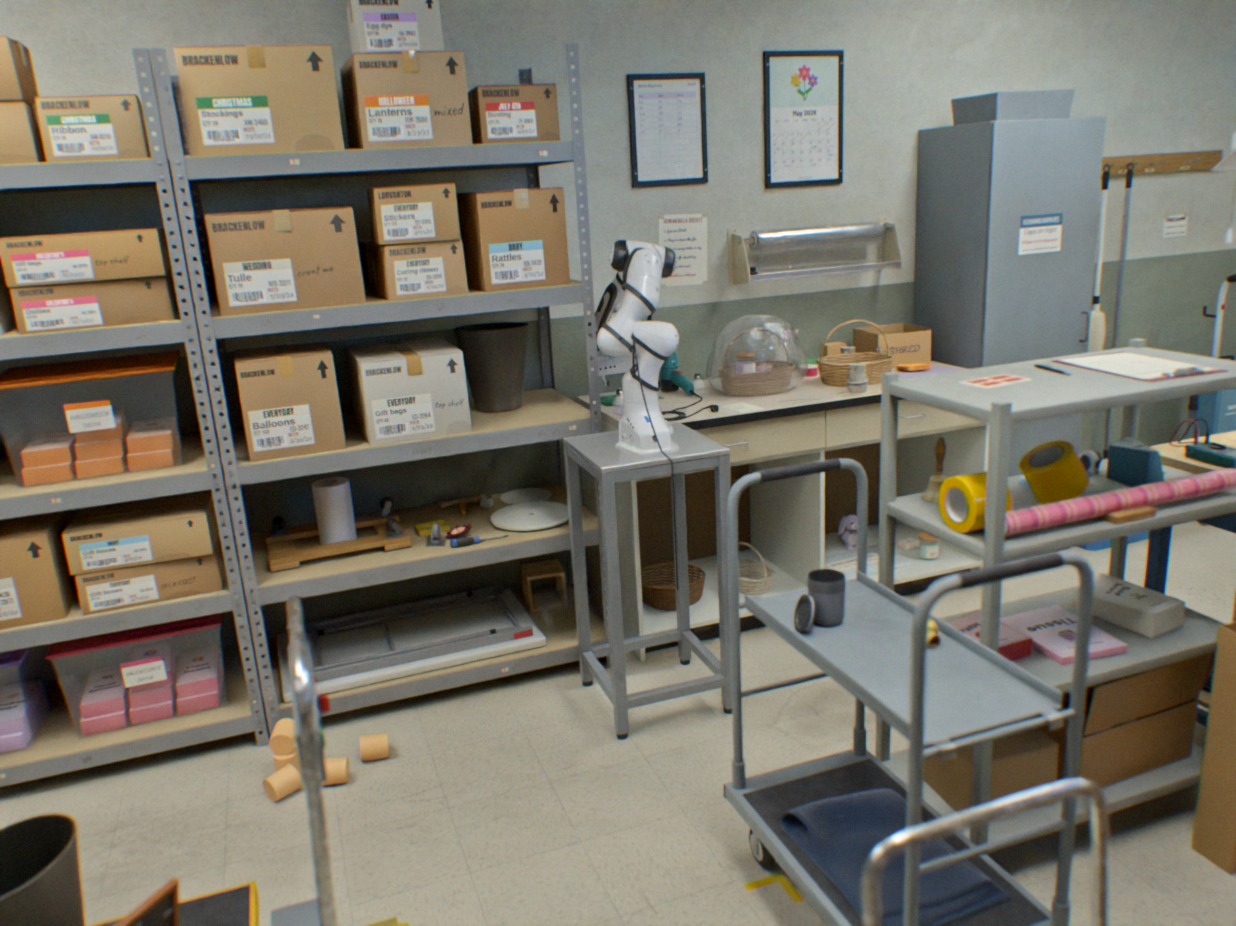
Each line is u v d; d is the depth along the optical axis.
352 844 2.674
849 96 3.998
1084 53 4.337
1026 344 4.025
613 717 3.236
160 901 1.757
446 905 2.422
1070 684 2.287
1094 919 1.479
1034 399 2.122
